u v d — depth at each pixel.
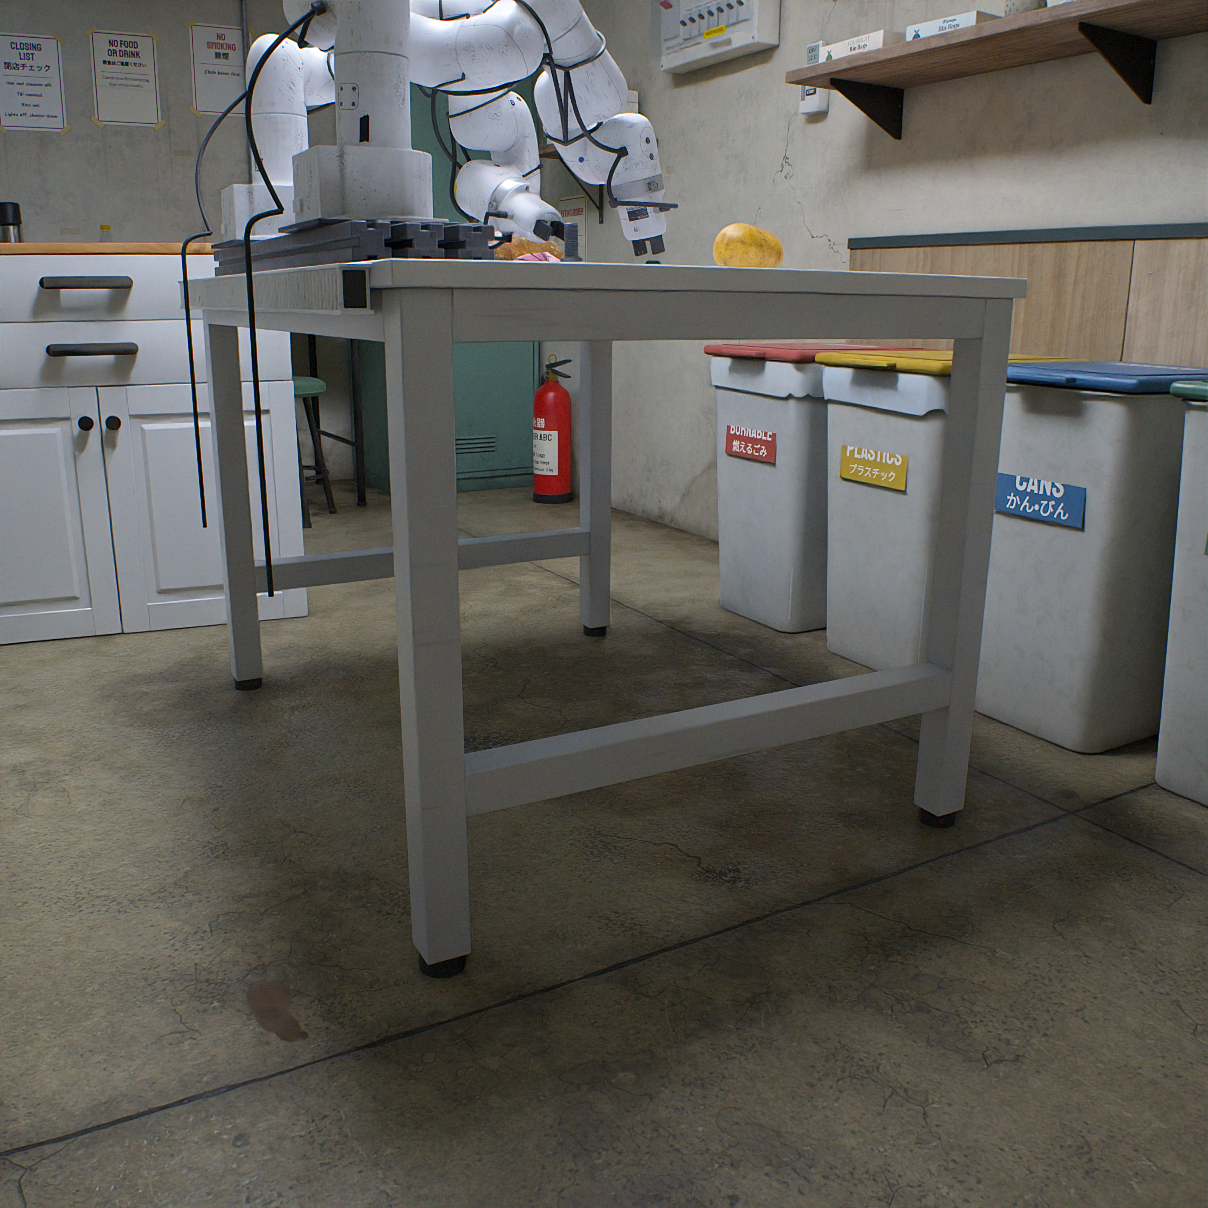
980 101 2.191
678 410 3.293
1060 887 1.312
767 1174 0.872
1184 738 1.533
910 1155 0.891
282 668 2.075
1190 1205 0.831
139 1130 0.906
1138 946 1.187
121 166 3.607
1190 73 1.802
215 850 1.385
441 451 0.993
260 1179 0.858
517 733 1.777
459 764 1.079
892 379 1.908
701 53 2.842
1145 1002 1.089
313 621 2.378
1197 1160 0.878
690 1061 1.007
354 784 1.583
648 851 1.399
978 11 1.954
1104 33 1.775
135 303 2.129
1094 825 1.470
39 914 1.229
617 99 1.395
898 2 2.339
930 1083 0.977
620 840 1.427
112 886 1.294
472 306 0.975
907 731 1.796
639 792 1.567
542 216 1.458
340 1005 1.082
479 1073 0.988
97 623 2.249
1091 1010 1.078
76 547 2.203
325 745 1.720
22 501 2.139
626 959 1.167
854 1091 0.967
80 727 1.776
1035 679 1.753
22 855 1.360
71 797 1.524
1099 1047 1.022
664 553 3.044
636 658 2.153
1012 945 1.192
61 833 1.420
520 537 2.159
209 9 3.622
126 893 1.279
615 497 3.685
